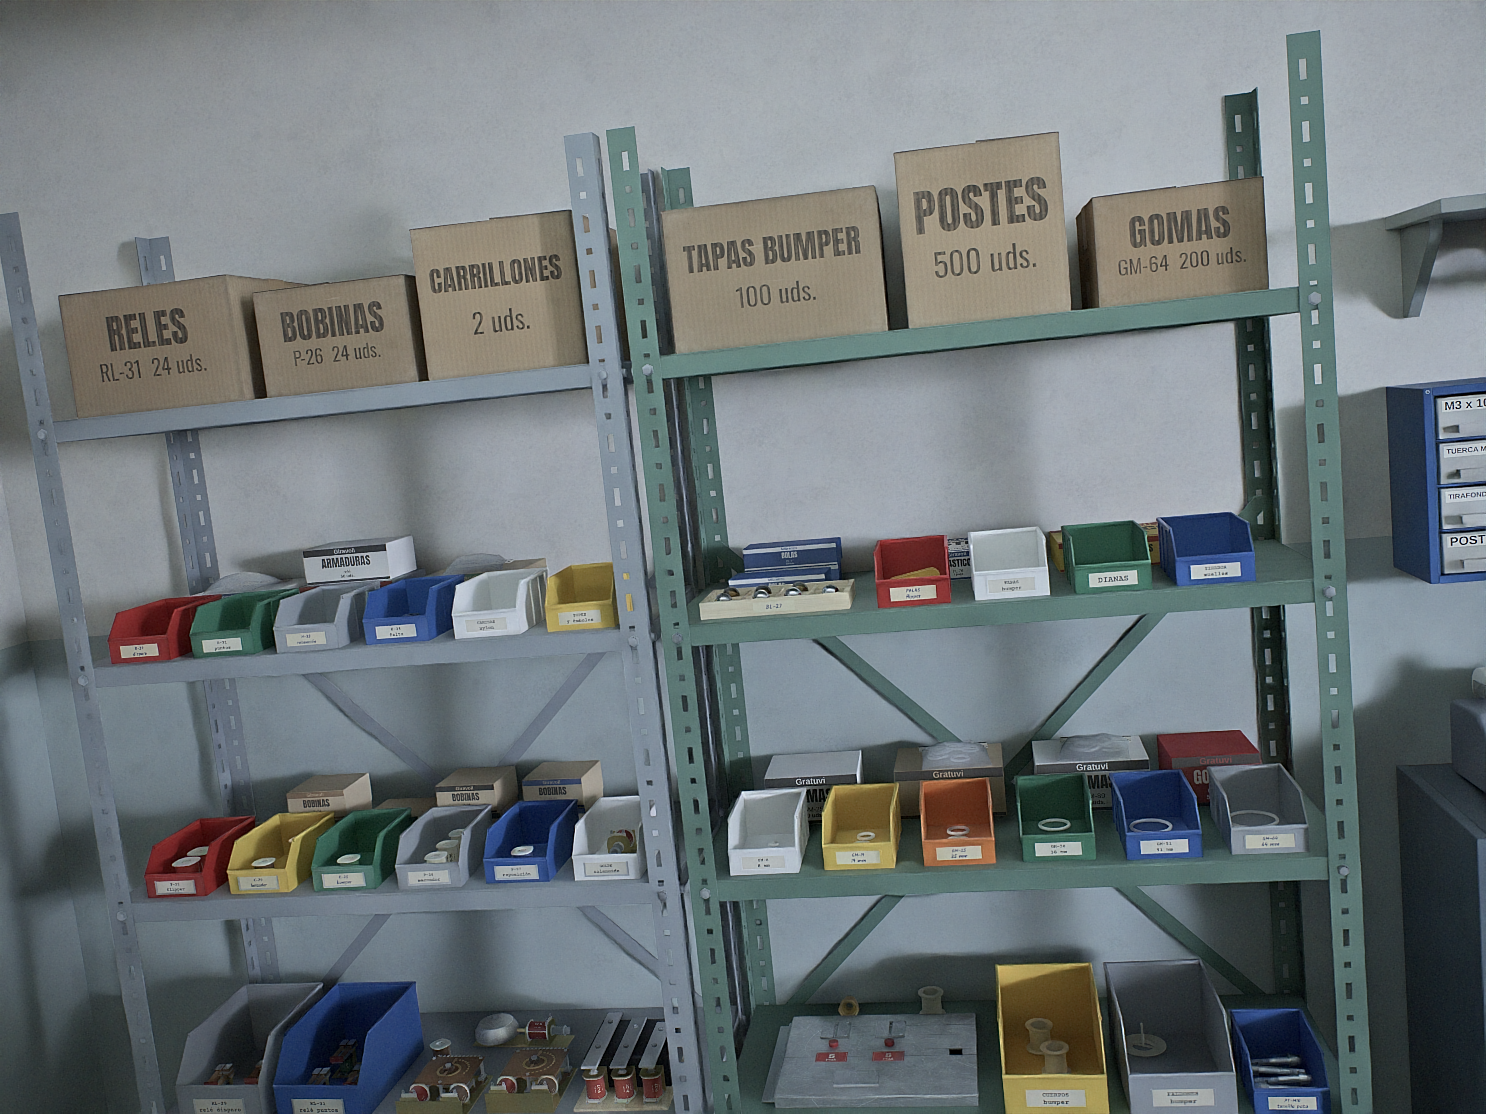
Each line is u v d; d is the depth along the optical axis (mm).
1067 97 2094
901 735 2274
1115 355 2135
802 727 2300
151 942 2563
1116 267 1805
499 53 2227
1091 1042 2124
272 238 2334
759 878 1939
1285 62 2037
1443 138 2017
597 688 2350
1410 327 2060
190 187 2346
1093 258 1836
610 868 1995
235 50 2299
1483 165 2013
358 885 2065
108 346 2035
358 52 2265
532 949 2437
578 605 1948
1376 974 2200
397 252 2302
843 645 2259
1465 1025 1921
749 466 2254
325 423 2365
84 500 2461
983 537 2005
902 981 2333
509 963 2449
